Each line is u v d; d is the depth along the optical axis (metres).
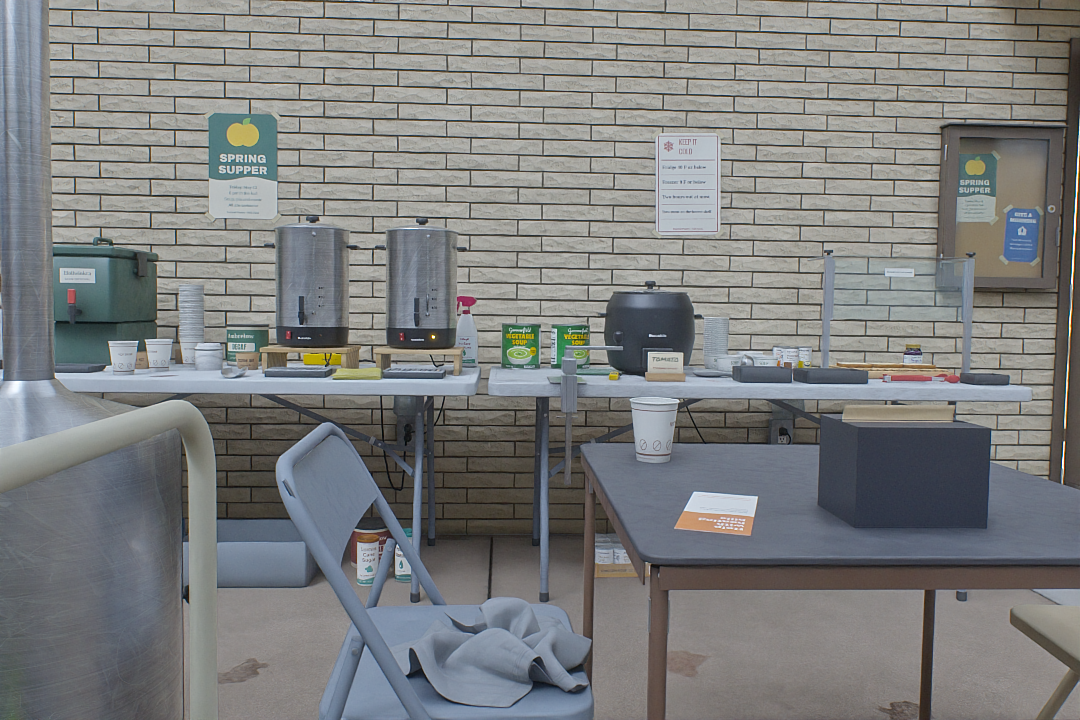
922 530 1.037
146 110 3.367
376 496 1.474
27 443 0.487
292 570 2.826
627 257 3.497
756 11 3.467
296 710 1.980
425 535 3.502
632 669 2.233
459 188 3.446
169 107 3.371
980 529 1.046
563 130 3.454
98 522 1.071
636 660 2.291
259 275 3.425
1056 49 3.539
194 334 3.035
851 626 2.563
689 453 1.565
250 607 2.644
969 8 3.512
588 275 3.492
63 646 1.047
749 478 1.341
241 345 3.123
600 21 3.437
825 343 3.017
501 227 3.464
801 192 3.518
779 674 2.216
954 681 2.191
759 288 3.543
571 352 2.631
